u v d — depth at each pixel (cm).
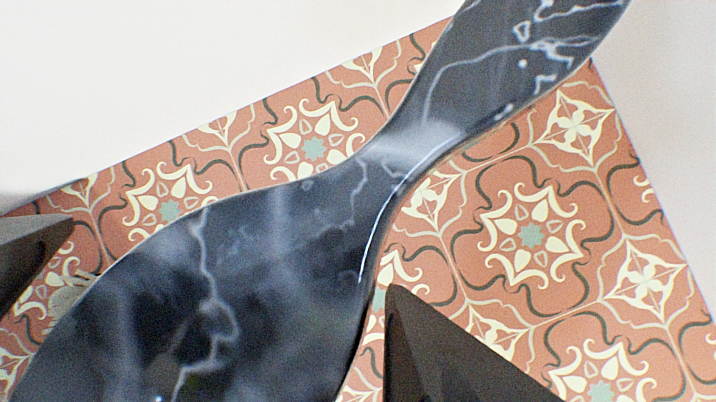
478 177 37.2
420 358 8.6
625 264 36.0
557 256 36.4
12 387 39.3
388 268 37.4
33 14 18.5
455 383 8.2
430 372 8.2
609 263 36.1
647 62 30.7
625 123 36.1
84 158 35.5
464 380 8.2
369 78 38.3
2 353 39.5
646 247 35.9
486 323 36.5
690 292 35.5
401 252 37.4
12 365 39.4
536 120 37.1
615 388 35.5
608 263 36.1
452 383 8.2
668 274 35.7
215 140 39.0
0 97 23.1
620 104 35.7
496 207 37.0
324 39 32.5
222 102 36.1
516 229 36.8
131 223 39.2
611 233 36.2
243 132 38.9
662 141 32.6
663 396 35.2
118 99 28.6
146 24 22.4
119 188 39.5
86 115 28.9
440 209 37.3
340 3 28.3
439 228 37.2
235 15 24.9
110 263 39.2
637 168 36.3
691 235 33.7
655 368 35.4
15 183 34.6
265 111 38.8
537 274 36.4
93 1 19.3
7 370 39.4
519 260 36.6
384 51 38.3
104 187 39.6
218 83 32.4
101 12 20.2
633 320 35.7
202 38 25.8
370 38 35.7
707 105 27.1
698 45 25.9
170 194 39.1
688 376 35.2
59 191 39.9
